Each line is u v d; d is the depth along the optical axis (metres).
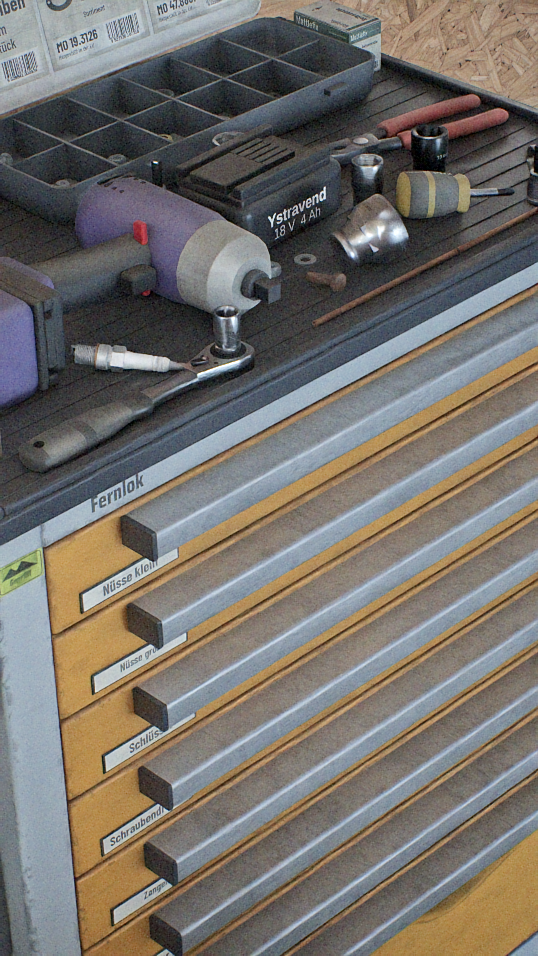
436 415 1.783
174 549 1.567
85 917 1.705
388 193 1.843
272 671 1.756
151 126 1.917
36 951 1.676
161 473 1.576
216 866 1.802
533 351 1.845
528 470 1.869
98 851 1.686
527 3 2.666
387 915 1.964
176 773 1.676
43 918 1.666
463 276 1.715
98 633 1.594
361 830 1.932
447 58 2.599
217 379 1.596
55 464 1.504
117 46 1.976
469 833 2.048
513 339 1.761
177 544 1.567
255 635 1.692
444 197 1.784
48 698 1.579
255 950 1.831
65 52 1.940
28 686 1.559
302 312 1.682
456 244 1.766
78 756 1.628
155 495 1.582
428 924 2.072
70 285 1.627
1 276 1.587
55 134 1.935
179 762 1.686
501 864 2.126
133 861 1.721
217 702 1.721
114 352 1.605
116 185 1.704
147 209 1.675
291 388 1.620
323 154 1.772
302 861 1.826
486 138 1.926
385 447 1.759
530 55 2.707
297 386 1.624
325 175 1.780
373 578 1.750
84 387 1.599
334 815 1.853
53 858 1.649
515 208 1.815
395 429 1.751
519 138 1.924
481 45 2.634
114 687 1.628
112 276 1.645
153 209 1.672
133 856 1.719
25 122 1.909
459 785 1.991
